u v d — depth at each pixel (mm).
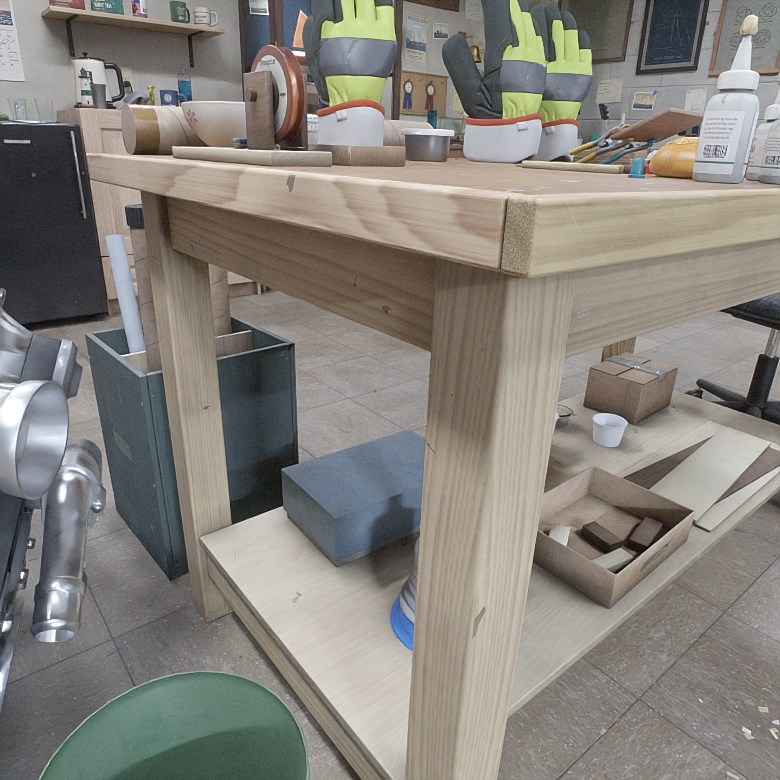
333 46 700
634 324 451
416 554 738
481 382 358
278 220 409
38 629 610
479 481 379
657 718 868
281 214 403
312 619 788
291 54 478
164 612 1038
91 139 2470
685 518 928
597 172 598
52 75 2680
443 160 823
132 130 724
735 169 463
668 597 1111
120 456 1169
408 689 690
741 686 924
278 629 770
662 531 991
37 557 1161
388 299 433
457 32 4013
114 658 941
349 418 1803
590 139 4097
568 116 953
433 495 421
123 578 1115
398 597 825
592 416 1423
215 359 865
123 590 1085
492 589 419
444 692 468
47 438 592
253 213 435
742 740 836
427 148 804
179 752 617
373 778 645
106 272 2680
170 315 802
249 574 866
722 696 906
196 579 1000
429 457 415
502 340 338
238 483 1150
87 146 2469
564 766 796
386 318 440
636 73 3927
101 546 1201
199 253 699
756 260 565
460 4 3954
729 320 3033
